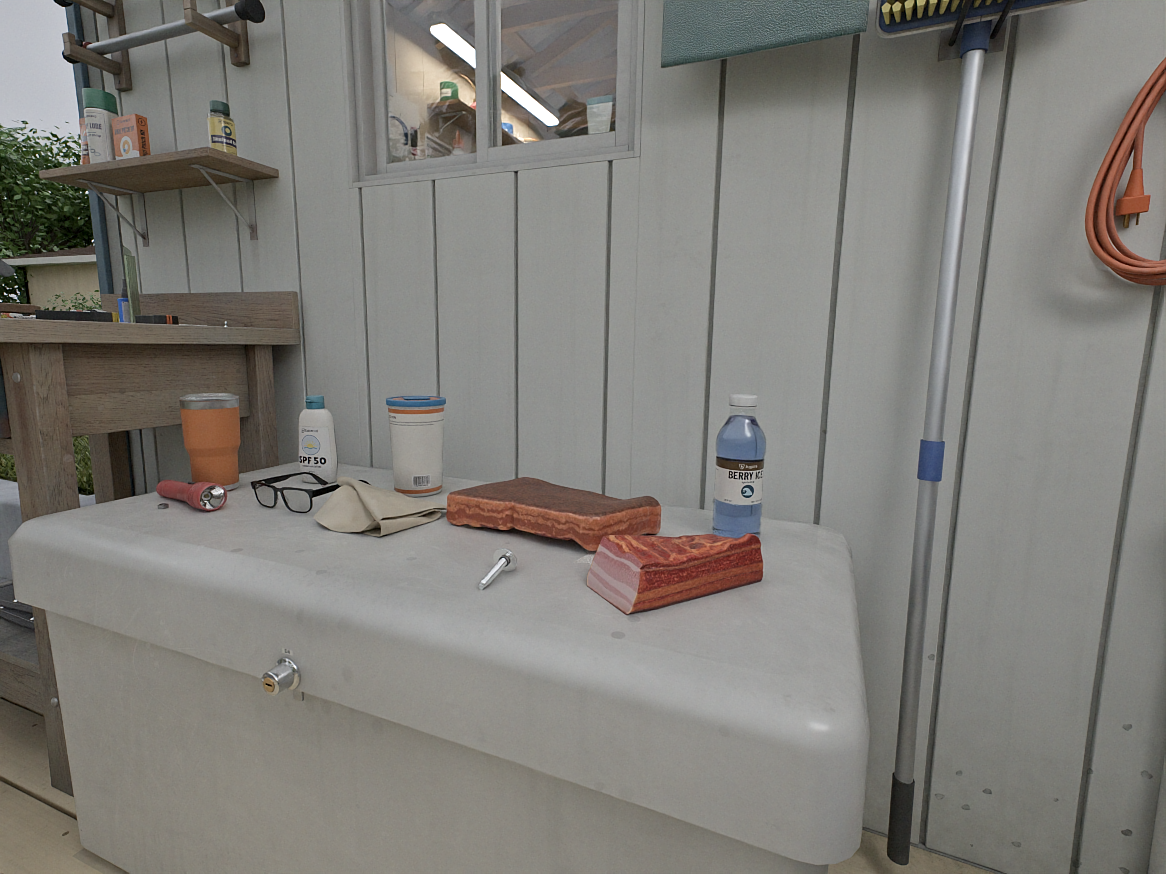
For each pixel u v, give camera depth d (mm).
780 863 491
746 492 802
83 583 806
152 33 1400
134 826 895
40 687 1108
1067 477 870
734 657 522
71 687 908
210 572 715
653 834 535
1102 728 894
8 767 1175
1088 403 850
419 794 647
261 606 670
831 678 500
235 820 791
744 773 464
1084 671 893
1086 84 808
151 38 1411
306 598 653
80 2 1463
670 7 922
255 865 788
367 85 1317
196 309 1518
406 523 851
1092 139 813
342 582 672
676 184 1037
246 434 1386
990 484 908
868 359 952
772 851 464
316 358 1428
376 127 1328
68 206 26401
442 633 581
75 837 1014
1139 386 834
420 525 875
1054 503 880
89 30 1591
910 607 897
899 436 949
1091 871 925
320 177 1351
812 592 662
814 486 1010
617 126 1090
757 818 465
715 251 1035
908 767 910
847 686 493
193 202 1525
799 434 1008
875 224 924
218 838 813
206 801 811
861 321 949
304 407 1465
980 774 967
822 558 774
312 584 672
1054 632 901
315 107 1331
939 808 998
